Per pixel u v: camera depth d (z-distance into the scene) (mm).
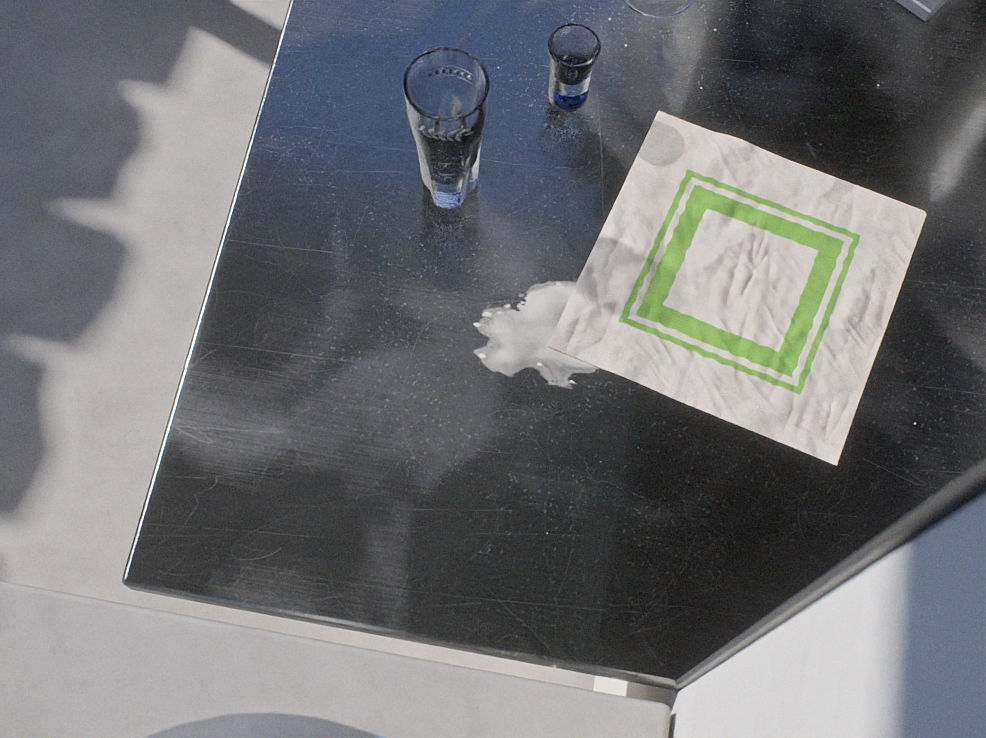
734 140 983
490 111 996
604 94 1003
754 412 904
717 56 1018
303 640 842
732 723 636
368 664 836
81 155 1860
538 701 829
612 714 826
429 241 952
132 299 1776
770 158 981
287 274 941
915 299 940
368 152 980
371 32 1022
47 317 1763
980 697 317
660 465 890
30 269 1790
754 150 982
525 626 847
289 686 830
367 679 832
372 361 916
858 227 961
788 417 903
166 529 868
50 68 1915
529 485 883
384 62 1011
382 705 826
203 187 1843
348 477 883
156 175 1850
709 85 1008
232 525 869
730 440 897
